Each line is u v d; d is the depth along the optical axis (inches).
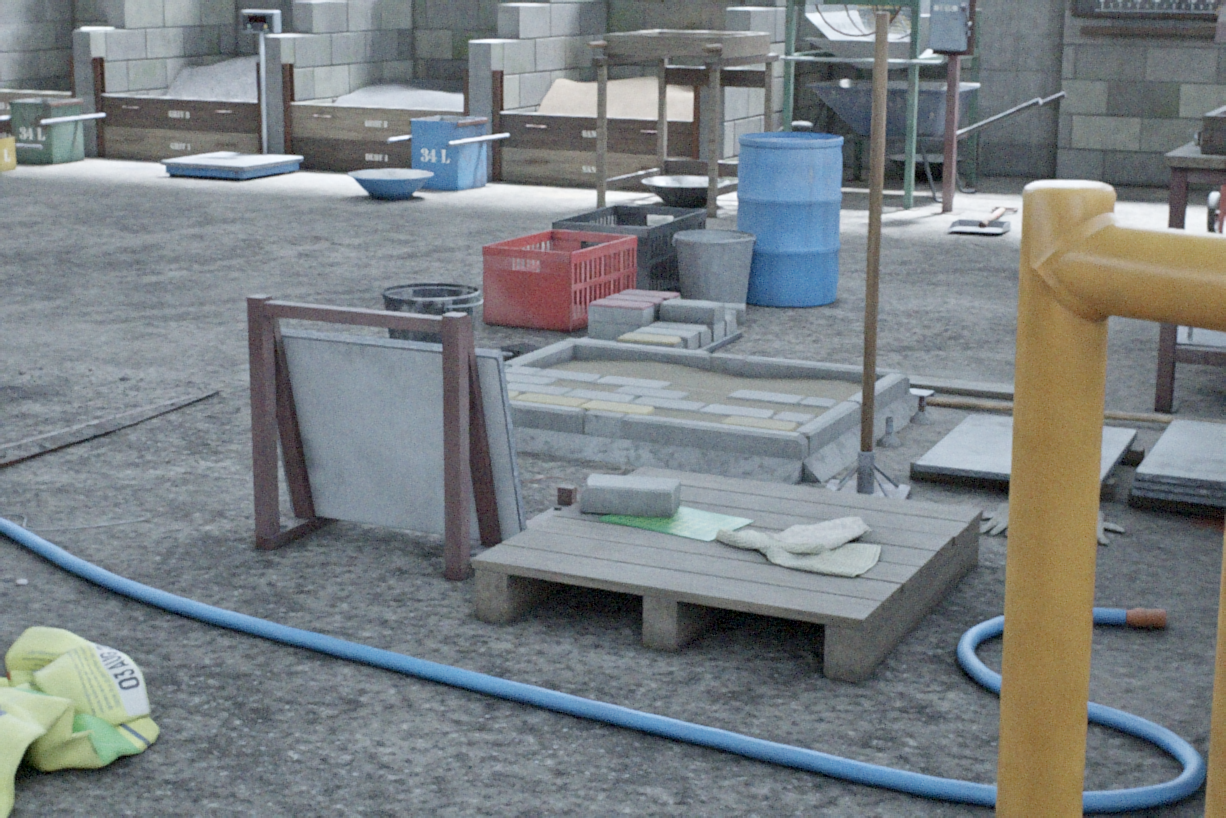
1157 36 437.15
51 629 132.90
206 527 175.22
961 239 359.48
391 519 170.70
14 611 152.47
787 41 405.02
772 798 119.31
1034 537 68.88
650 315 258.35
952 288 305.61
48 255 333.60
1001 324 275.55
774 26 441.50
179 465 196.50
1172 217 217.43
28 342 258.49
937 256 338.62
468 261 329.83
